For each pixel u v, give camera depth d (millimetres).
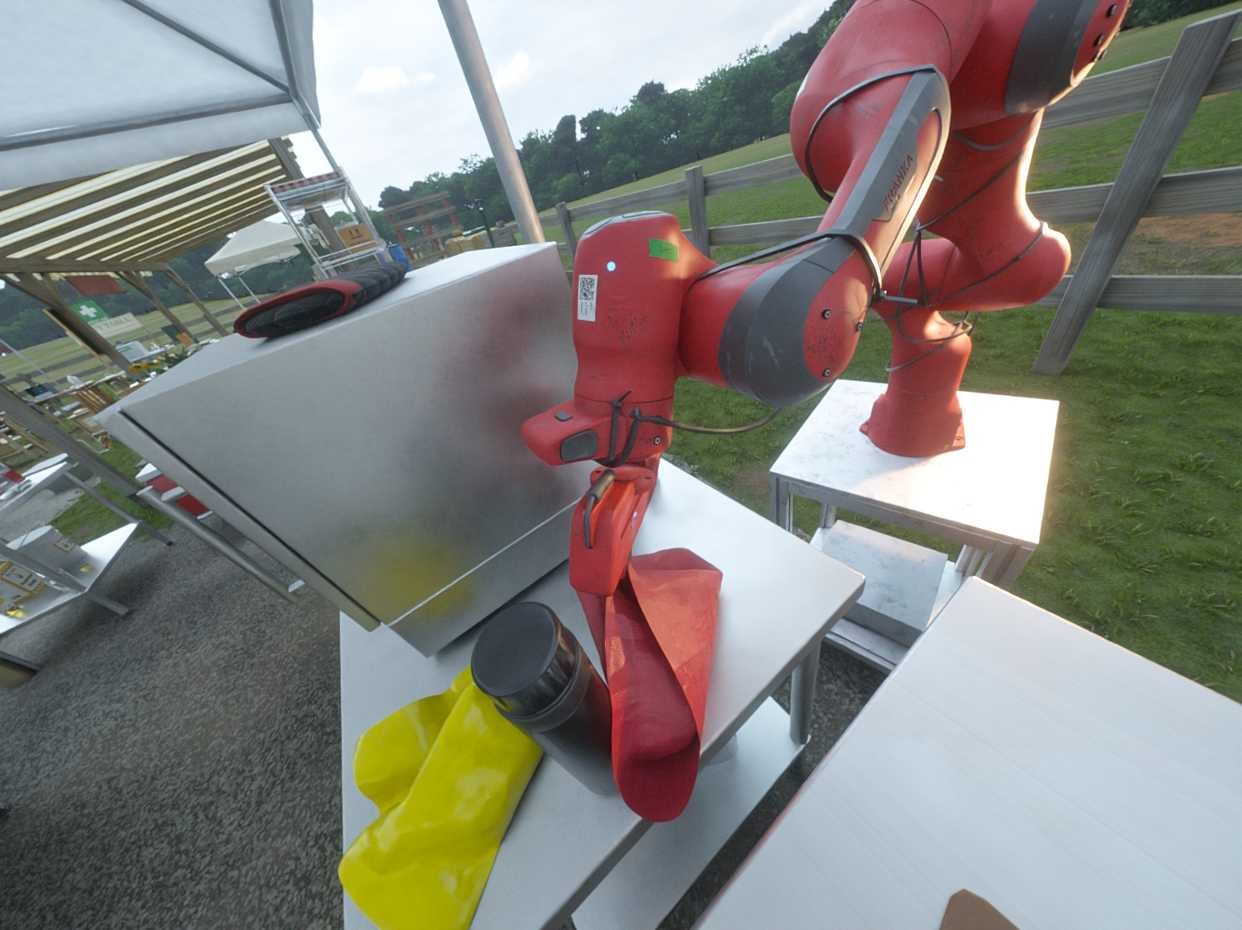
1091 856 224
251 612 2048
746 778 819
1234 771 235
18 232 3663
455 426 426
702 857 746
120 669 1965
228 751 1452
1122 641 1034
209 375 303
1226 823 221
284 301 356
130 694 1811
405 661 551
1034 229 522
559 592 576
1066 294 1724
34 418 3099
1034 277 535
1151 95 1388
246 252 9473
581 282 272
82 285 4746
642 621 385
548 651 244
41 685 2026
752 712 418
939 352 657
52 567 2414
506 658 248
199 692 1712
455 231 6493
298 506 372
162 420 298
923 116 254
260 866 1137
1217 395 1562
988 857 232
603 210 4145
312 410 348
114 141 2234
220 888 1121
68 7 1747
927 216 539
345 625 636
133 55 1984
